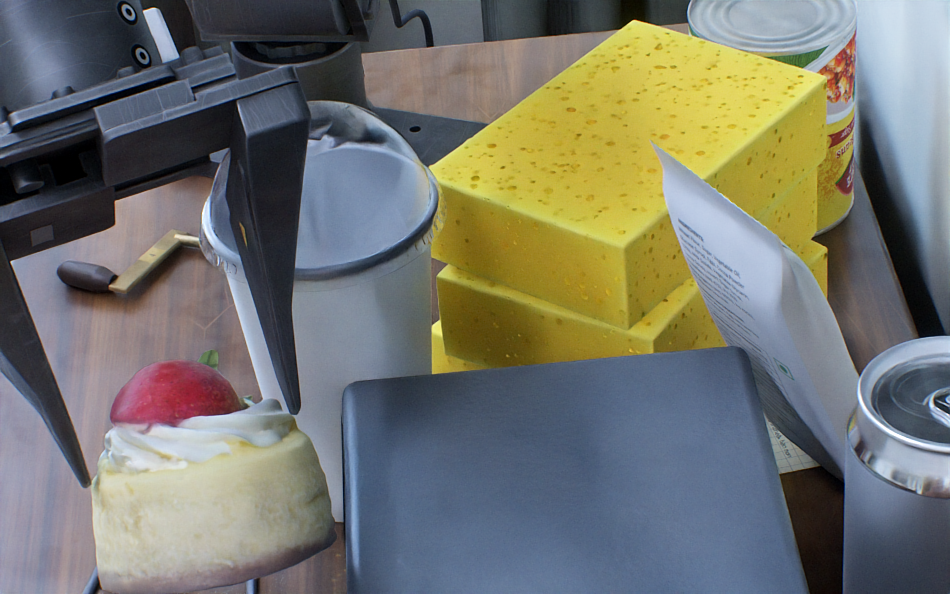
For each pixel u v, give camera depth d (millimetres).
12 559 988
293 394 789
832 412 895
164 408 776
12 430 1058
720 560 798
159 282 1142
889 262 1112
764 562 796
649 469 839
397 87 1273
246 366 1083
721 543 805
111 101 723
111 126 715
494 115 1243
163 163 758
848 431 787
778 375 897
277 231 760
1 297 736
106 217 795
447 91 1266
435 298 1115
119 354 1098
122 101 717
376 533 822
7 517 1010
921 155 1149
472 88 1267
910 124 1169
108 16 749
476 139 995
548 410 870
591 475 838
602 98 1014
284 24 1129
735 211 848
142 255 1150
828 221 1132
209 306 1123
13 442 1051
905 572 783
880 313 1080
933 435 765
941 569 776
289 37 1165
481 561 806
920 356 799
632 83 1022
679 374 881
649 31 1057
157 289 1138
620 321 944
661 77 1024
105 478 779
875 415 768
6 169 755
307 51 1167
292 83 725
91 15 745
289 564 770
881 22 1220
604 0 1570
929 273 1156
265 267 765
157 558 762
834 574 943
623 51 1044
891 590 791
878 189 1271
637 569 798
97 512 785
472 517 825
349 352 930
